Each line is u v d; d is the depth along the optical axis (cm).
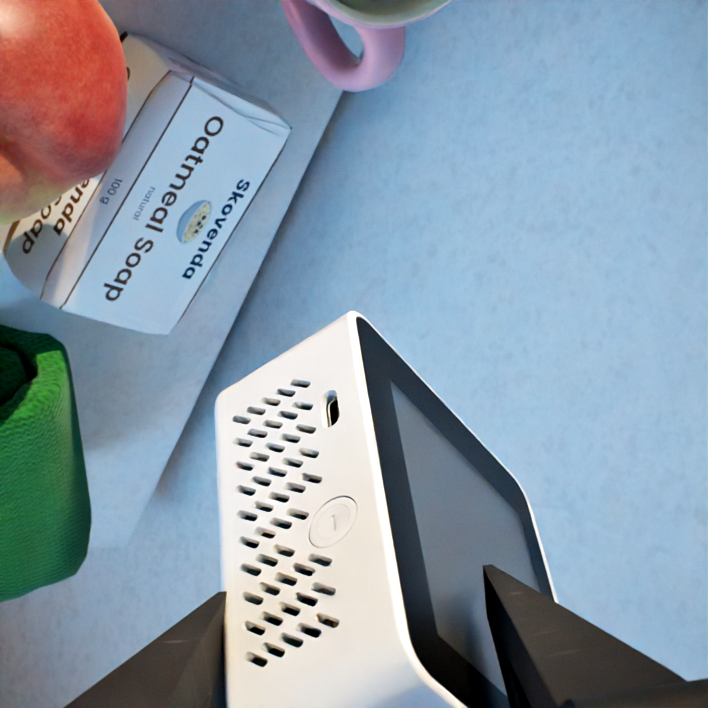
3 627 71.2
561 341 47.8
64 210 46.3
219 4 48.3
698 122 44.8
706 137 44.5
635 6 46.9
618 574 45.4
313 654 22.1
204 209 48.4
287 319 57.9
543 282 48.6
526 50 50.1
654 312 45.3
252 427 27.0
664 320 45.0
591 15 48.2
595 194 47.4
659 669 19.5
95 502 58.1
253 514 25.4
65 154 38.8
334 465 24.8
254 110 47.4
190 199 47.8
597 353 46.7
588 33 48.2
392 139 54.5
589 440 46.6
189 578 60.9
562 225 48.3
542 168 49.1
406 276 53.3
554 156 48.8
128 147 45.2
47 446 47.5
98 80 38.7
